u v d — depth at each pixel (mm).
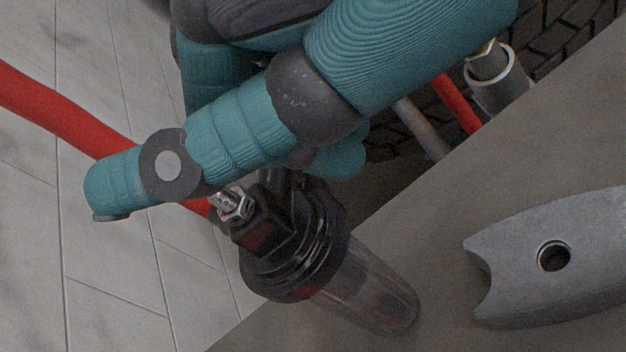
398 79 98
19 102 199
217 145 115
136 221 1019
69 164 959
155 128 1352
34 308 700
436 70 98
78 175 961
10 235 742
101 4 1649
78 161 988
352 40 93
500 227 232
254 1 93
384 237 301
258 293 220
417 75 97
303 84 103
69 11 1406
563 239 214
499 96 297
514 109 264
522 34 513
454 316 260
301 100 104
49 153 931
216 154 116
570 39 536
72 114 214
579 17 509
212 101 125
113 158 130
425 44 90
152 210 1090
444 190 282
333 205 205
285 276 208
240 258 222
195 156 118
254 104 109
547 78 254
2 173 803
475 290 255
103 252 885
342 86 100
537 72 557
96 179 131
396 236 296
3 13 1109
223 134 114
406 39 90
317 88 102
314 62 99
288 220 204
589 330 214
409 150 683
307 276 204
